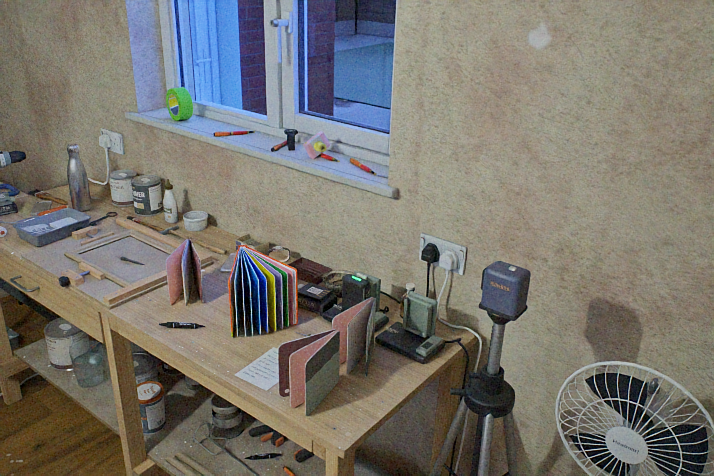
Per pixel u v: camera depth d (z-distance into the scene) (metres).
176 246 2.173
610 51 1.379
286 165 2.053
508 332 1.770
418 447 2.138
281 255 2.202
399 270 1.945
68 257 2.113
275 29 2.066
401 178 1.831
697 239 1.390
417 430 2.115
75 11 2.574
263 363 1.642
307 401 1.449
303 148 2.162
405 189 1.834
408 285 1.826
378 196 1.904
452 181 1.728
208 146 2.323
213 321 1.814
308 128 2.205
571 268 1.594
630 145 1.414
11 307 3.461
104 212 2.492
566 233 1.573
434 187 1.770
